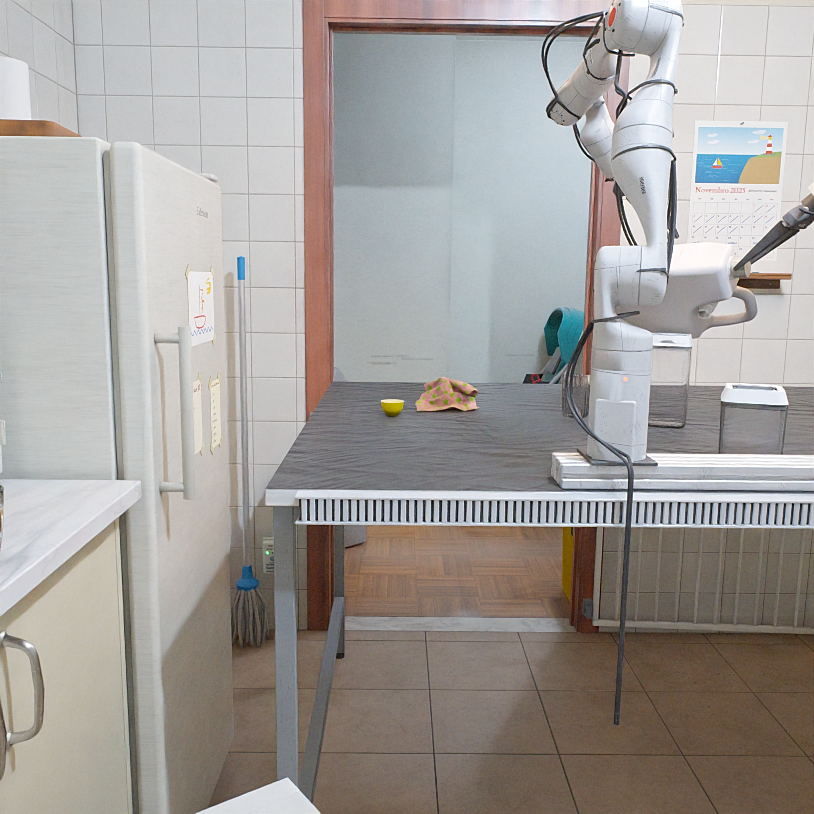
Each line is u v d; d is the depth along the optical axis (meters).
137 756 1.428
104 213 1.285
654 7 1.238
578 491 1.236
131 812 1.408
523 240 4.600
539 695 2.403
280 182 2.582
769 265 2.638
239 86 2.534
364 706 2.326
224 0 2.493
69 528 1.063
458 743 2.146
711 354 2.683
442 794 1.933
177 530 1.501
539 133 4.506
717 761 2.081
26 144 1.256
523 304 4.658
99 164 1.264
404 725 2.230
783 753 2.120
